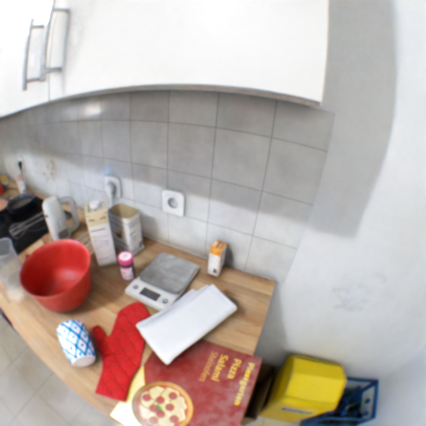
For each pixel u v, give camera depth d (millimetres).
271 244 669
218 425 330
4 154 1245
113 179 793
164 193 726
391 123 368
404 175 407
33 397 757
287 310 786
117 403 349
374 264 554
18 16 209
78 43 222
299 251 649
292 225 611
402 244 484
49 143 889
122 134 692
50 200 705
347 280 621
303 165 520
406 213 444
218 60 185
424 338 553
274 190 585
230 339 535
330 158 487
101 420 806
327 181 518
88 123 727
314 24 128
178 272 698
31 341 417
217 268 701
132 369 427
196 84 209
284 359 963
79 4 179
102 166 802
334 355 815
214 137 580
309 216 577
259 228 660
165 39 189
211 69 193
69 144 827
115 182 797
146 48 202
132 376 412
